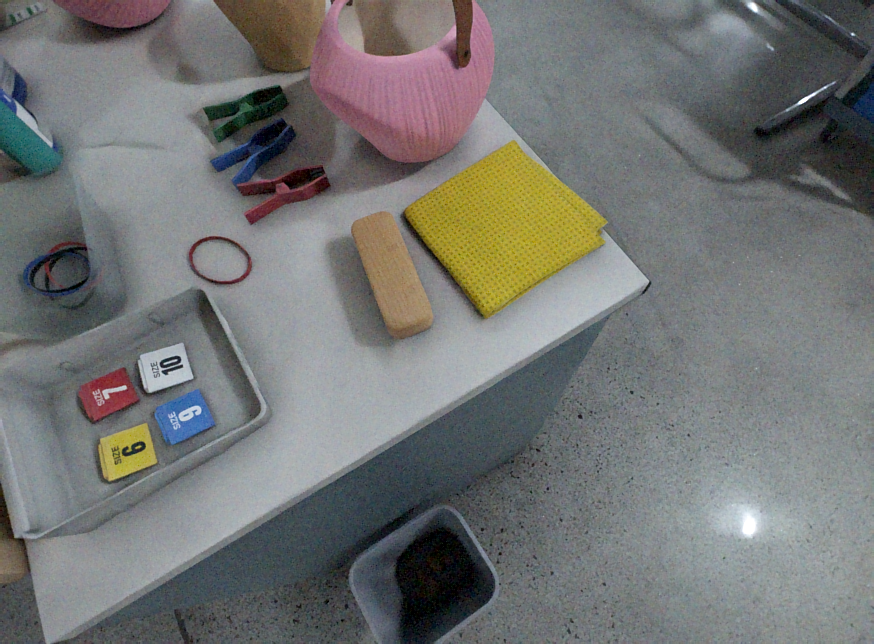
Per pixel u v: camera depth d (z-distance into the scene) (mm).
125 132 635
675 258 1470
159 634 1168
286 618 1164
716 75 1745
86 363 494
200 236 562
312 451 458
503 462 1269
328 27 465
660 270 1458
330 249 543
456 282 517
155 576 424
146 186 597
